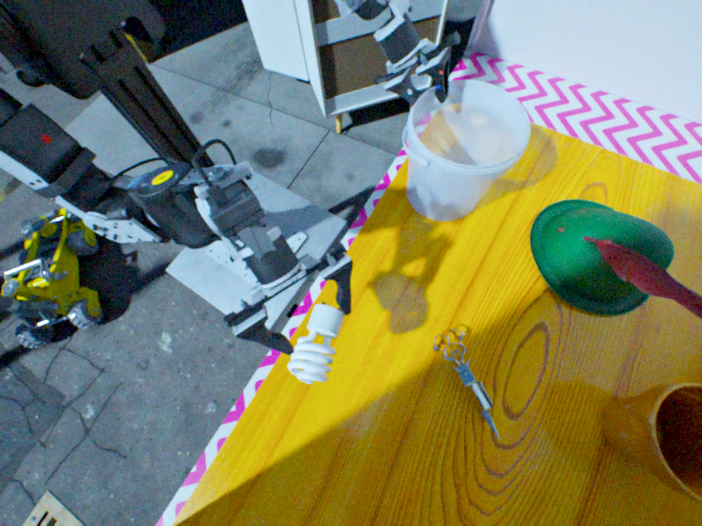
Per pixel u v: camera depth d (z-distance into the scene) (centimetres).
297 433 50.2
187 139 53.4
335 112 155.3
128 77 40.0
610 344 52.2
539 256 58.7
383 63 139.9
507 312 55.5
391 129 170.6
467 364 50.6
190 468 114.1
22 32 28.5
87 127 187.4
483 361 52.6
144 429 120.2
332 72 136.1
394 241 62.3
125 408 123.6
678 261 56.9
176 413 121.8
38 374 131.1
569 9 64.9
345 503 46.2
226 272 92.2
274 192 102.2
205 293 90.1
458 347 53.7
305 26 126.7
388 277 59.4
